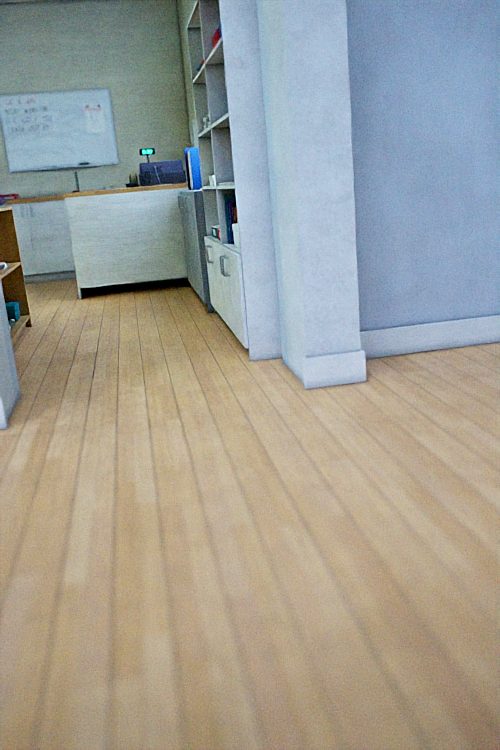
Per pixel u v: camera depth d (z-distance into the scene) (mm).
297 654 1397
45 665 1428
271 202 3394
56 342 4552
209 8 3898
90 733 1238
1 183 7883
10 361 3268
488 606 1495
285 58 2786
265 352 3666
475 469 2162
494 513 1884
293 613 1528
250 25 3266
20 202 7495
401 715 1219
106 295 6414
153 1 7700
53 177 7962
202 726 1233
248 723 1230
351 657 1375
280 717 1238
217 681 1340
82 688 1353
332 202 2940
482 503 1945
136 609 1592
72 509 2123
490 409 2667
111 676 1379
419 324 3541
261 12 3100
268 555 1771
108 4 7631
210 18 3911
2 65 7597
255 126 3380
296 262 3036
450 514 1899
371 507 1976
